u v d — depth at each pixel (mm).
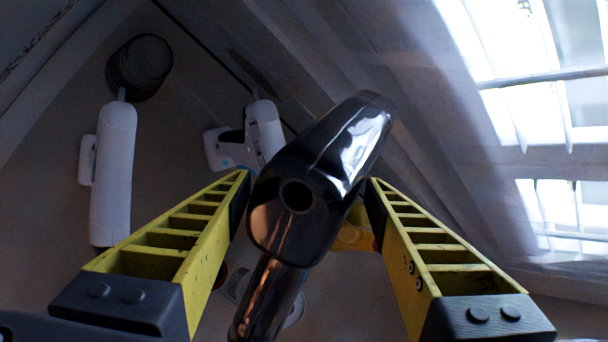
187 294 68
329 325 669
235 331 182
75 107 374
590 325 685
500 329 55
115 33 403
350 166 123
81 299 56
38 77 343
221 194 113
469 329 55
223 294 482
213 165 484
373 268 765
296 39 364
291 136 603
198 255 76
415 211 111
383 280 793
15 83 294
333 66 403
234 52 472
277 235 126
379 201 116
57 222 360
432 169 503
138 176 428
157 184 446
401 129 454
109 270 71
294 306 410
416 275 75
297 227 121
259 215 126
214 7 403
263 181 120
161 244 85
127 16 413
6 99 300
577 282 613
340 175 118
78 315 53
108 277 63
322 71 390
